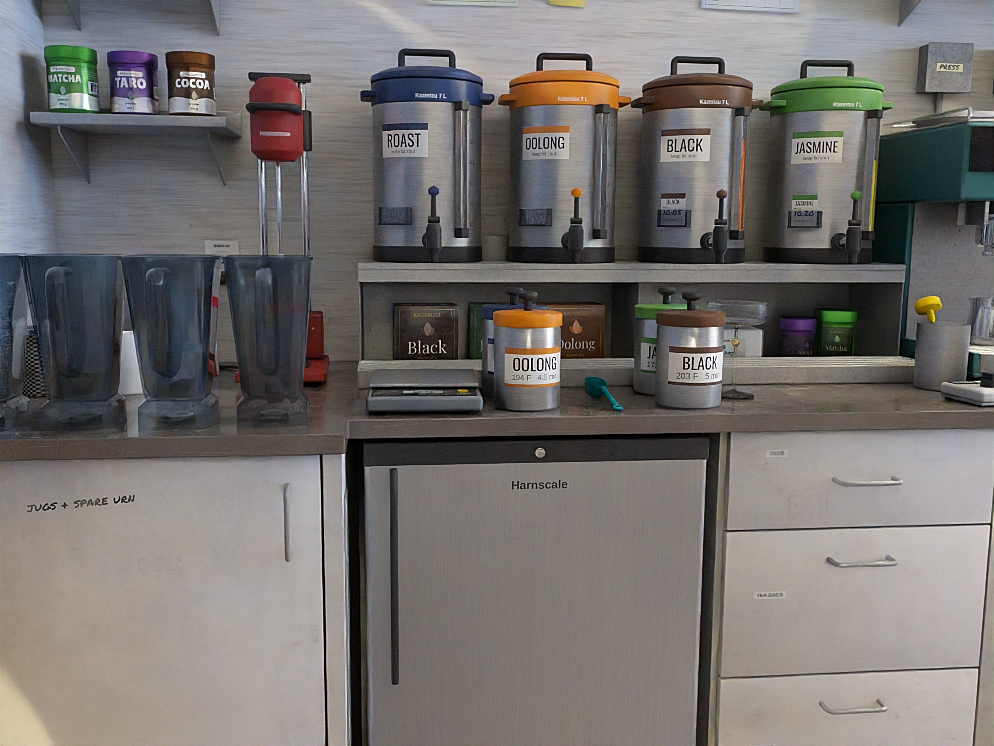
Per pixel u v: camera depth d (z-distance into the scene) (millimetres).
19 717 1386
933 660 1655
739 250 1955
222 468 1367
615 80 1891
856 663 1639
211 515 1375
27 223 1840
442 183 1842
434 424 1474
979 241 1904
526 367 1515
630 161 2115
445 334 1913
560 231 1881
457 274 1861
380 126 1861
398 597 1476
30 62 1868
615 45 2074
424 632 1530
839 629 1626
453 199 1857
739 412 1540
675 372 1555
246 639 1408
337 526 1399
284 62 2002
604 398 1658
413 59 2031
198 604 1392
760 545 1587
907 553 1620
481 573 1527
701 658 1680
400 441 1490
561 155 1859
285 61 2002
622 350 2047
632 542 1548
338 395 1668
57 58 1801
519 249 1927
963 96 2179
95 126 1826
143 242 2023
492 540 1521
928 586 1633
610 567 1550
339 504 1394
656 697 1593
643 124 1982
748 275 1928
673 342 1551
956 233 2016
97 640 1383
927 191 1929
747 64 2113
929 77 2119
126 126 1819
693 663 1592
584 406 1582
